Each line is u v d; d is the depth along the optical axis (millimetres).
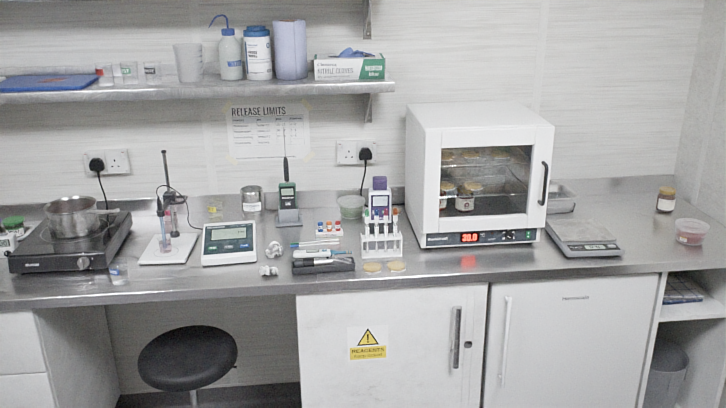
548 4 2226
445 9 2197
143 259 1979
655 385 2306
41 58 2121
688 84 2393
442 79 2288
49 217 1994
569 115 2390
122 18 2100
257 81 2053
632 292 2023
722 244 2078
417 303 1949
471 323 1997
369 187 2415
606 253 1988
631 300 2034
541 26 2252
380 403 2077
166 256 1997
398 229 2213
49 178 2275
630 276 2002
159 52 2152
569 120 2397
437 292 1942
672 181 2521
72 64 2138
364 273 1913
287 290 1866
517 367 2087
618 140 2449
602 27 2278
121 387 2633
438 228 1993
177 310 2526
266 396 2720
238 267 1957
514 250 2050
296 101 2263
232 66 2047
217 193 2359
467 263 1968
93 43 2120
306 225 2253
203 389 2673
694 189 2391
